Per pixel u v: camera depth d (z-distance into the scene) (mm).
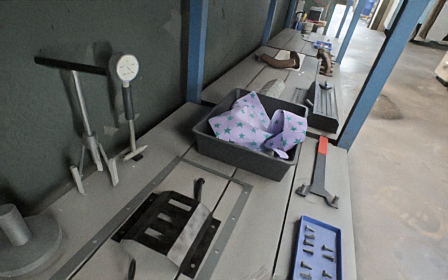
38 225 422
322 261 455
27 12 392
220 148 621
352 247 493
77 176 483
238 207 537
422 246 733
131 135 585
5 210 354
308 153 751
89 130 460
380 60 641
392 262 675
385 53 629
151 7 663
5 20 368
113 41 576
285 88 1191
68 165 565
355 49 3250
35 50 421
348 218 555
